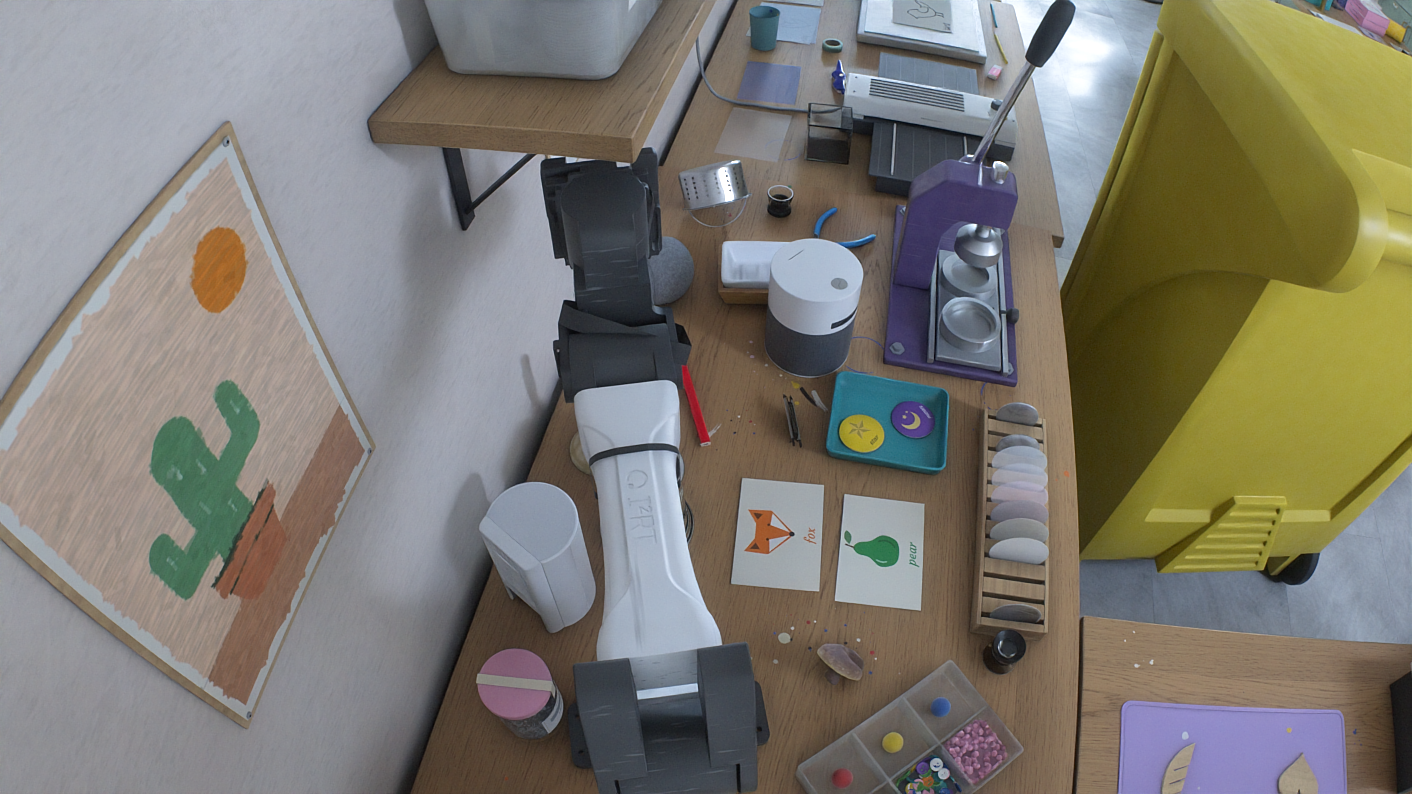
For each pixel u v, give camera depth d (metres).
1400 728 0.677
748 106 1.527
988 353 1.065
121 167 0.318
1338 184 0.736
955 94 1.429
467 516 0.855
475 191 0.738
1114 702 0.779
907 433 1.008
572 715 0.790
